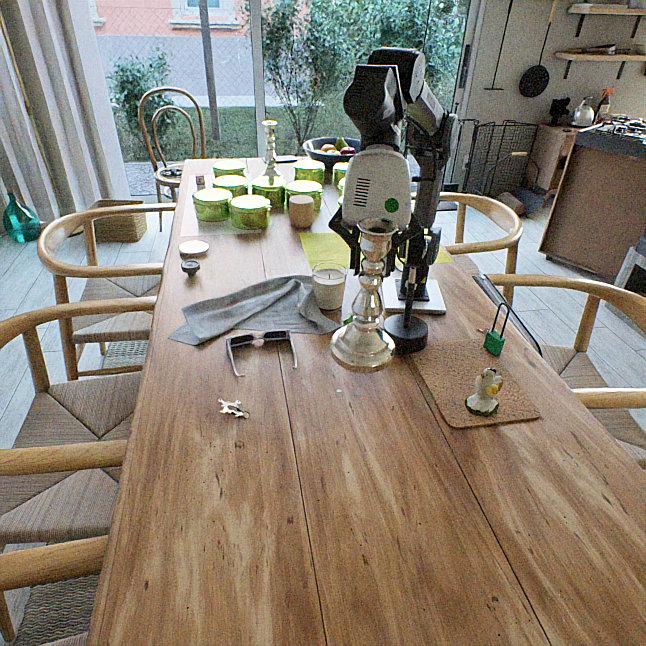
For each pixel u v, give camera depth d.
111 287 1.830
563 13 3.362
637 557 0.647
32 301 2.532
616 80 3.711
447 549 0.650
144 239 3.202
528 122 3.779
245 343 1.020
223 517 0.681
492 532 0.672
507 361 0.994
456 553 0.645
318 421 0.840
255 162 2.141
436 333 1.071
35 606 1.274
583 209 2.799
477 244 1.614
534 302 2.650
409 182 0.669
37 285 2.670
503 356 1.007
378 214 0.666
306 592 0.598
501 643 0.556
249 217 1.491
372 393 0.903
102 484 1.100
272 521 0.678
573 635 0.565
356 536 0.662
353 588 0.604
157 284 1.877
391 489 0.727
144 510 0.687
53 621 1.245
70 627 1.235
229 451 0.780
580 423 0.851
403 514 0.692
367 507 0.701
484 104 3.633
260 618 0.572
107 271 1.397
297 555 0.637
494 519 0.689
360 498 0.713
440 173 0.996
